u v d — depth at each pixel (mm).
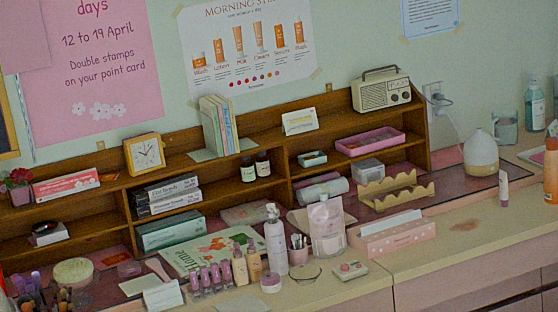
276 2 2797
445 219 2728
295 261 2561
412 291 2540
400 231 2589
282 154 2783
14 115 2588
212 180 2848
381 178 2946
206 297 2482
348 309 2474
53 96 2614
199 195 2716
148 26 2666
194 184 2741
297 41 2857
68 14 2571
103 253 2746
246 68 2815
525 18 3159
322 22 2874
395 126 3049
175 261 2588
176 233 2727
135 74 2688
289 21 2829
